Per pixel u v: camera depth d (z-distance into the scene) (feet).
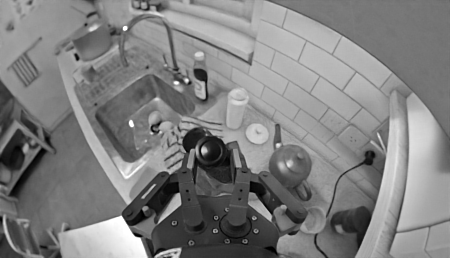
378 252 0.345
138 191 1.606
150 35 2.806
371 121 1.204
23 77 2.761
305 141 2.045
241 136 2.107
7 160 3.028
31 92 3.406
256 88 2.034
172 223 0.319
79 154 4.715
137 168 1.791
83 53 2.579
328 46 1.097
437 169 0.276
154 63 2.759
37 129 4.181
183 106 2.634
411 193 0.370
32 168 4.052
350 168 1.735
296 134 2.083
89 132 1.984
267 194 0.490
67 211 3.647
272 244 0.283
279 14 1.180
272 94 1.921
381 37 0.209
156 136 2.708
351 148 1.526
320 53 1.191
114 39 3.330
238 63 1.939
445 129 0.167
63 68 2.795
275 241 0.293
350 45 0.956
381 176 1.413
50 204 3.589
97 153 1.841
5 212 2.130
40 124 4.273
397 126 0.657
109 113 2.437
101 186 4.289
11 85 2.432
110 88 2.445
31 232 1.841
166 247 0.266
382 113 1.072
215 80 2.491
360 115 1.264
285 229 0.334
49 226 3.178
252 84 2.033
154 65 2.728
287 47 1.372
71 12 3.176
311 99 1.581
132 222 0.313
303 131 1.959
